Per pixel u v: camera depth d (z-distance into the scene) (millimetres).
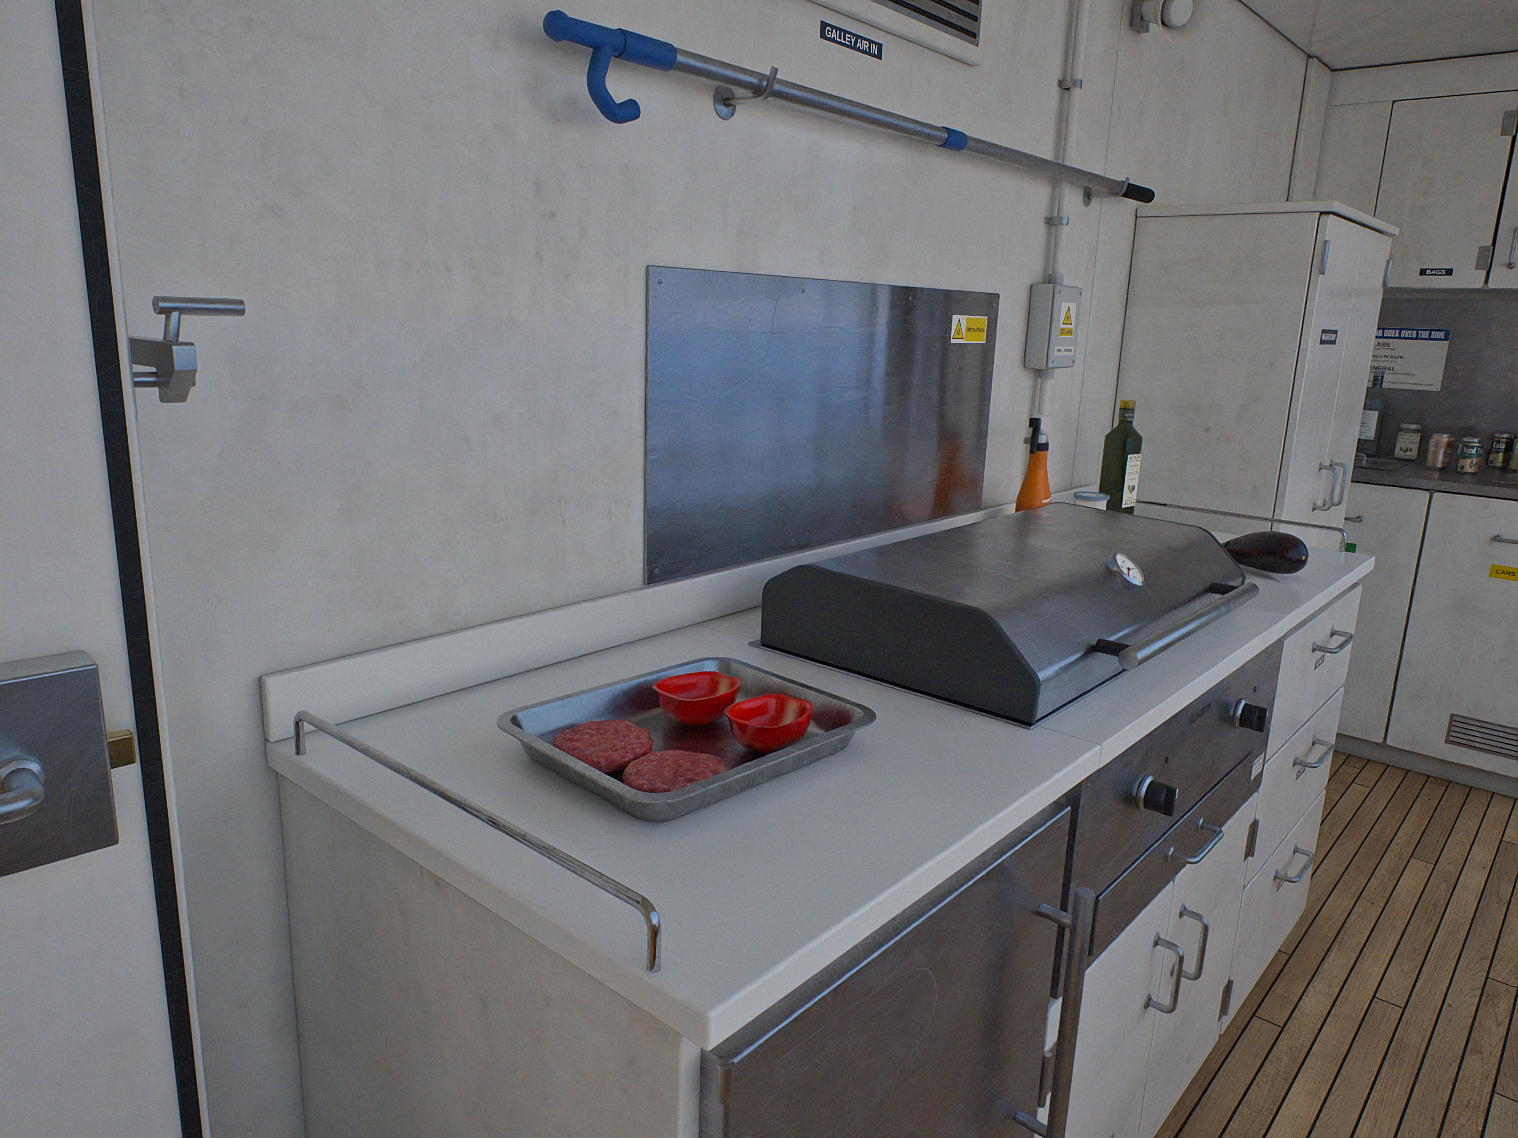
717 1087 724
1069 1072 1114
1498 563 3097
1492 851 2872
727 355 1487
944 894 943
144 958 828
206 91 925
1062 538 1610
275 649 1066
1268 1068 1991
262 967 1118
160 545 964
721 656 1385
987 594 1270
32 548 722
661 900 807
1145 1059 1557
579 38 1135
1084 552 1524
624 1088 768
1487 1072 2003
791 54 1484
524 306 1219
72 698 721
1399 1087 1954
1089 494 2311
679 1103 729
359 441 1094
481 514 1226
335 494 1085
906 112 1715
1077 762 1095
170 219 922
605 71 1166
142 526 767
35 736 710
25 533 717
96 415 733
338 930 1050
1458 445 3615
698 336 1436
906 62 1690
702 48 1355
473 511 1217
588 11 1213
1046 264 2179
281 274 1003
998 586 1310
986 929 1012
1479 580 3134
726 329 1476
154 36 888
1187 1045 1743
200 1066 877
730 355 1491
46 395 711
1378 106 3316
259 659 1055
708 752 1080
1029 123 2022
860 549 1812
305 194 1007
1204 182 2769
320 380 1051
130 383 746
